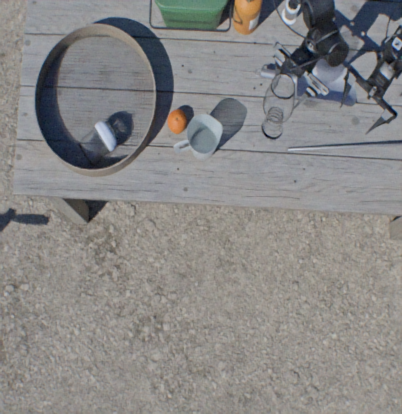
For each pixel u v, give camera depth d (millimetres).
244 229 2889
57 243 2884
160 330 2841
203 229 2889
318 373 2818
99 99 2098
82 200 2722
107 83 2118
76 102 2111
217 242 2883
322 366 2821
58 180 2083
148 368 2823
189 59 2126
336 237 2884
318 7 1634
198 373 2820
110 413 2801
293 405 2803
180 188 2079
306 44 1720
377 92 1836
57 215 2897
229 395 2809
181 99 2111
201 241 2883
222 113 2105
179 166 2087
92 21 2141
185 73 2120
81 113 2107
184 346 2833
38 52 2130
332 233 2886
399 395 2805
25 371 2821
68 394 2810
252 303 2853
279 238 2884
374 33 2135
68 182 2082
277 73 1786
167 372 2820
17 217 2897
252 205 2072
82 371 2821
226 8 2145
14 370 2822
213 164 2087
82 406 2805
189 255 2877
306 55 1688
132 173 2084
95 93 2114
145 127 2089
